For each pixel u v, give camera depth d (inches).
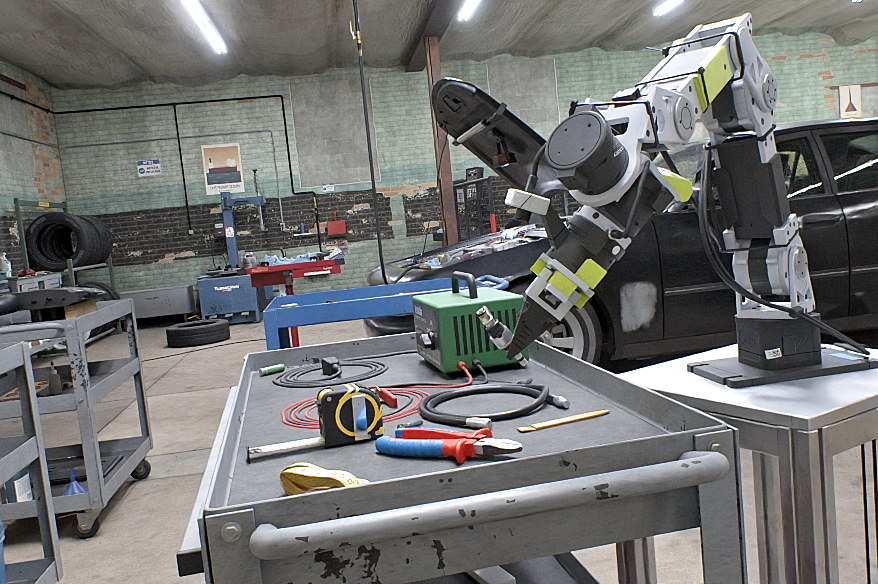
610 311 164.94
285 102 410.66
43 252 343.88
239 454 37.46
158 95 402.00
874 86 453.76
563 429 36.27
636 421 36.38
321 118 413.82
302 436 39.57
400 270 175.93
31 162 359.49
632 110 28.55
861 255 171.72
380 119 417.90
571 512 29.90
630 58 433.17
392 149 420.26
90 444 114.79
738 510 29.95
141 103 401.22
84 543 116.04
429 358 53.04
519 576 50.48
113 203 403.63
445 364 49.31
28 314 141.98
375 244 423.28
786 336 39.46
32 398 89.73
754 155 37.08
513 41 402.41
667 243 166.19
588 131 26.75
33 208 355.57
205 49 346.80
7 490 115.83
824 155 177.16
